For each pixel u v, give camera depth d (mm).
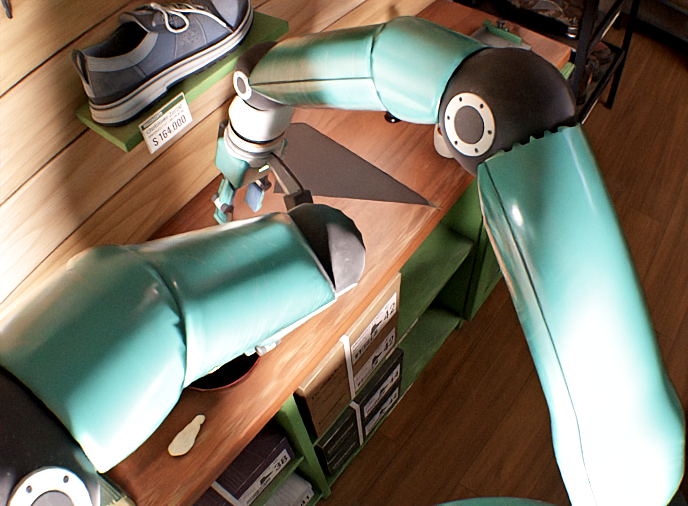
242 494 980
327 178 1049
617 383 321
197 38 714
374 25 422
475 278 1497
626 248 335
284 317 317
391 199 1011
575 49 1417
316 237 386
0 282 746
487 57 340
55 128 715
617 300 322
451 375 1656
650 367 324
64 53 666
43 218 770
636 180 2056
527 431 1532
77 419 175
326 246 386
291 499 1261
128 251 230
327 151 1090
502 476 1461
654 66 2503
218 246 280
